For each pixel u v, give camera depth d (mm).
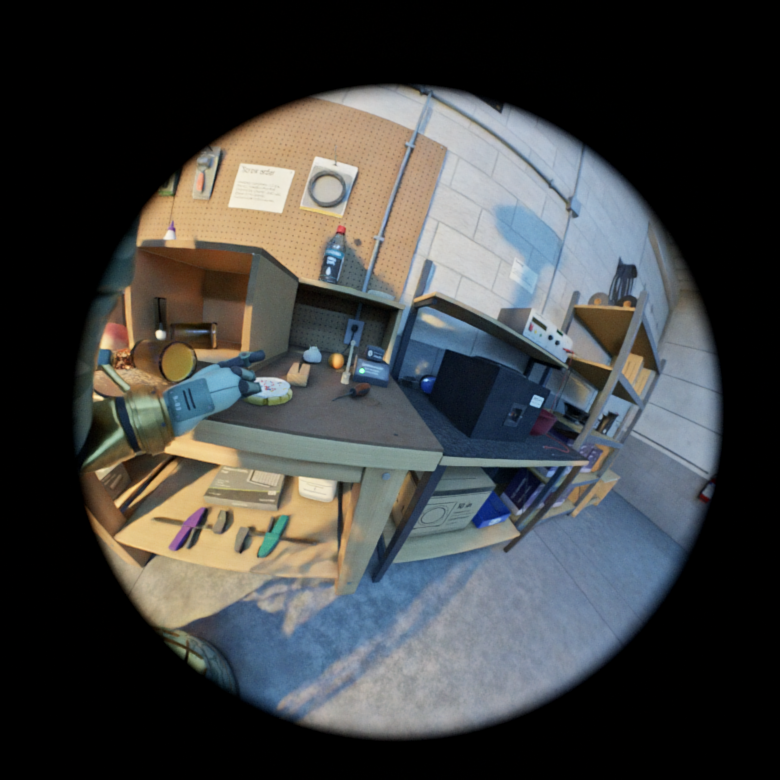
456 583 781
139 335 240
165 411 105
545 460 551
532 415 581
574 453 726
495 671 408
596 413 743
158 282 246
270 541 535
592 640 458
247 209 468
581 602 669
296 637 427
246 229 506
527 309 705
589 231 778
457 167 554
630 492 2001
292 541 575
